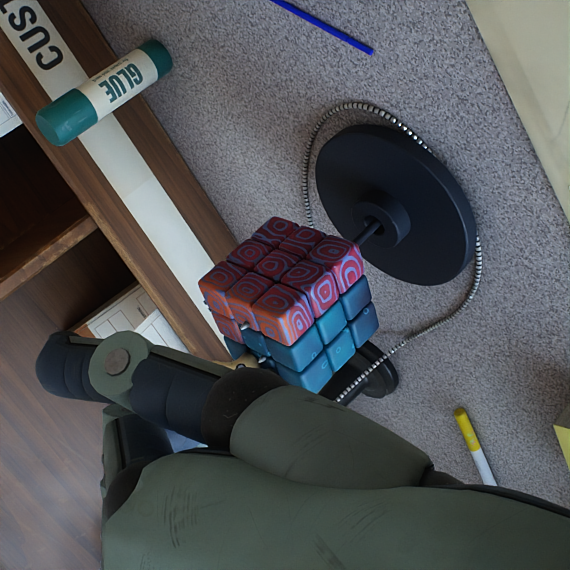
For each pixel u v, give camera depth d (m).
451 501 0.107
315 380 0.380
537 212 0.370
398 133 0.394
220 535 0.115
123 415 0.166
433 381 0.542
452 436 0.576
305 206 0.502
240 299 0.363
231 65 0.461
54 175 0.644
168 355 0.149
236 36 0.440
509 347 0.455
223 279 0.377
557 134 0.327
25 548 0.639
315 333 0.368
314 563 0.107
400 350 0.545
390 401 0.608
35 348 0.639
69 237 0.537
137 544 0.122
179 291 0.578
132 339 0.153
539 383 0.458
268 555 0.110
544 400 0.466
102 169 0.541
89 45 0.533
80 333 0.641
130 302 0.653
